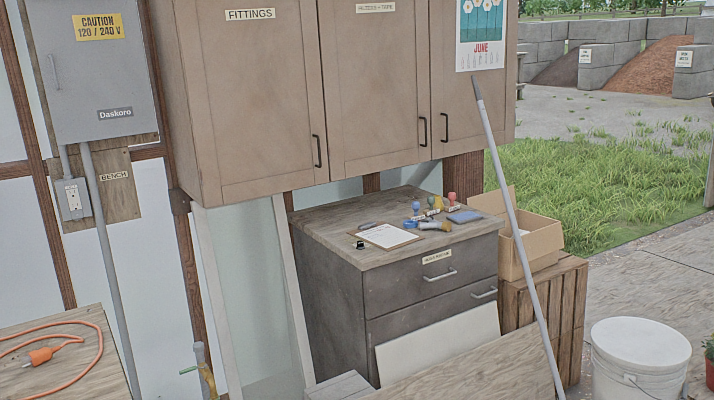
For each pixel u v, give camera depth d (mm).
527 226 2259
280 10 1645
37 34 1535
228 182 1689
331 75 1776
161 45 1722
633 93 9572
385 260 1718
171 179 1922
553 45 11924
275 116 1716
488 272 1990
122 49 1651
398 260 1763
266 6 1621
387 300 1779
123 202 1844
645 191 4601
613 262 3373
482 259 1958
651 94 9356
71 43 1581
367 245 1801
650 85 9518
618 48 10269
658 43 10210
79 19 1576
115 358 1147
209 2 1538
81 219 1790
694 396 2196
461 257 1903
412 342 1855
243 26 1601
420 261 1812
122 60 1658
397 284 1785
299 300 2116
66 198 1706
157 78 1820
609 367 1908
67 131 1628
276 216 2054
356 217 2061
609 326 2045
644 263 3335
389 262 1728
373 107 1888
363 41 1810
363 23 1794
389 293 1777
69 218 1724
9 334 1266
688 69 8567
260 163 1728
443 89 2021
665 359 1837
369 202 2220
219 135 1641
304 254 2106
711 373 2193
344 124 1847
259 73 1658
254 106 1674
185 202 1923
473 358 1908
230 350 1993
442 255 1854
